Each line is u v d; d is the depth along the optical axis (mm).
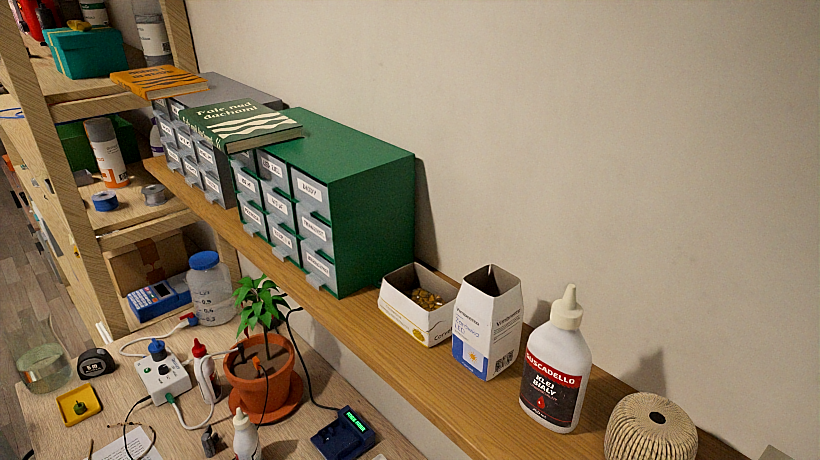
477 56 599
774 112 399
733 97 416
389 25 695
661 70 451
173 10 1182
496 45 573
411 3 650
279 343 1177
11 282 3098
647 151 484
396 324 685
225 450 1062
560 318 477
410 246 797
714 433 533
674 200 481
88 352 1221
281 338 1168
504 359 600
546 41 525
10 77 1030
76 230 1215
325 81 861
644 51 456
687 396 542
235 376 1095
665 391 560
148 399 1180
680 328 521
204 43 1193
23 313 2842
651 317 542
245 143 729
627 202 518
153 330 1387
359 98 804
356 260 725
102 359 1224
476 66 605
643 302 543
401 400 1050
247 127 764
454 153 684
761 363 472
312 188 680
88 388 1207
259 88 1057
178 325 1369
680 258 496
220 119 798
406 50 686
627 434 458
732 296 471
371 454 1052
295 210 748
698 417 541
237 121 789
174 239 1625
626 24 460
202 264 1321
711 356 506
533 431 537
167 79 1024
